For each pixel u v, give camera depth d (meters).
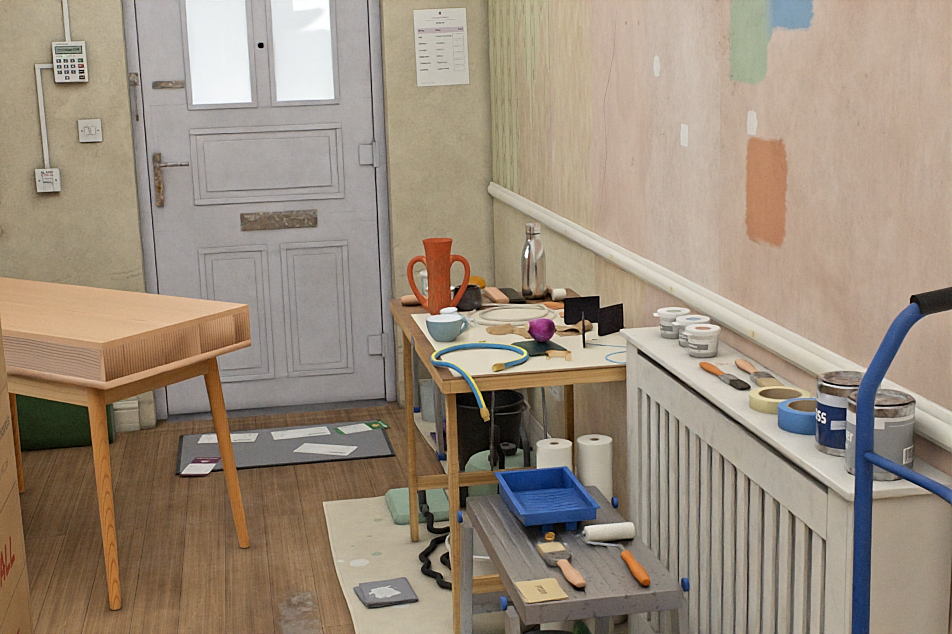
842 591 2.056
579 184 4.104
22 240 5.172
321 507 4.426
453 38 5.312
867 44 2.217
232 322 3.871
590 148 3.952
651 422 2.977
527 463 4.265
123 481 4.755
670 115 3.221
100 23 5.065
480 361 3.236
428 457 4.919
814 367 2.454
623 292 3.714
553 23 4.290
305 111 5.393
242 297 5.493
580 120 4.043
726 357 2.821
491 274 5.536
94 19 5.058
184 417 5.524
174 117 5.306
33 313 3.888
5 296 4.171
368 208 5.517
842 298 2.371
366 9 5.356
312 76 5.384
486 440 4.583
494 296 3.921
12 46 5.025
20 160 5.112
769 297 2.696
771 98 2.620
